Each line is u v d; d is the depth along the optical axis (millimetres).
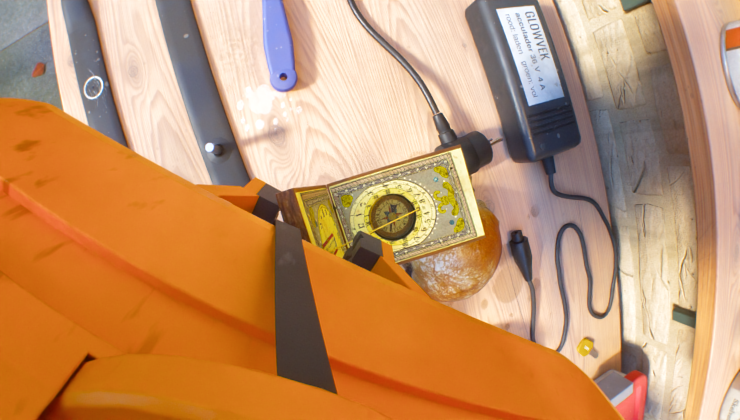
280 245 70
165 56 266
